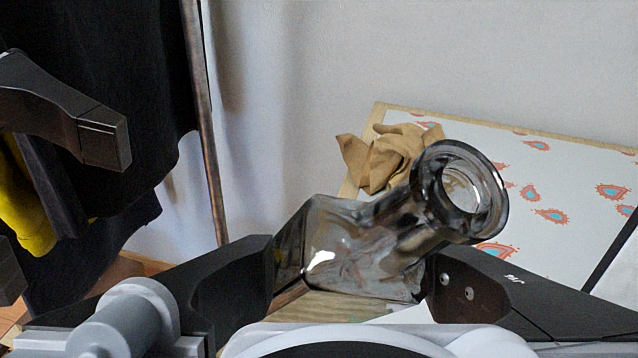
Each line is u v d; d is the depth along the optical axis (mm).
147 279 86
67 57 548
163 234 1457
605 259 251
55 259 872
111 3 616
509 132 839
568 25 750
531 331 88
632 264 244
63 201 591
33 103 189
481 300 123
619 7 711
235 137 1112
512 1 751
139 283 83
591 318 93
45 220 720
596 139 860
